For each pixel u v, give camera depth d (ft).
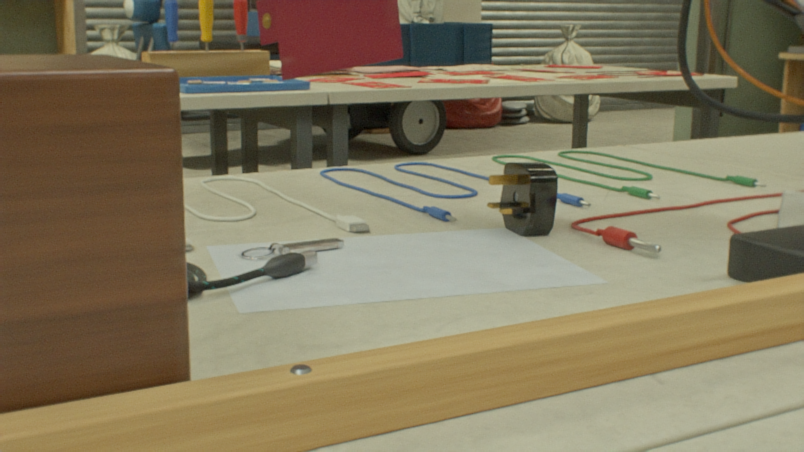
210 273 2.123
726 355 1.636
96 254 1.170
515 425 1.365
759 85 2.585
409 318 1.830
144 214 1.189
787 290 1.686
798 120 2.550
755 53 15.752
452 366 1.364
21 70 1.099
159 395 1.203
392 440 1.314
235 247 2.350
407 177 3.349
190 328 1.760
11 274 1.127
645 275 2.144
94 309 1.181
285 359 1.611
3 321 1.132
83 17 10.413
